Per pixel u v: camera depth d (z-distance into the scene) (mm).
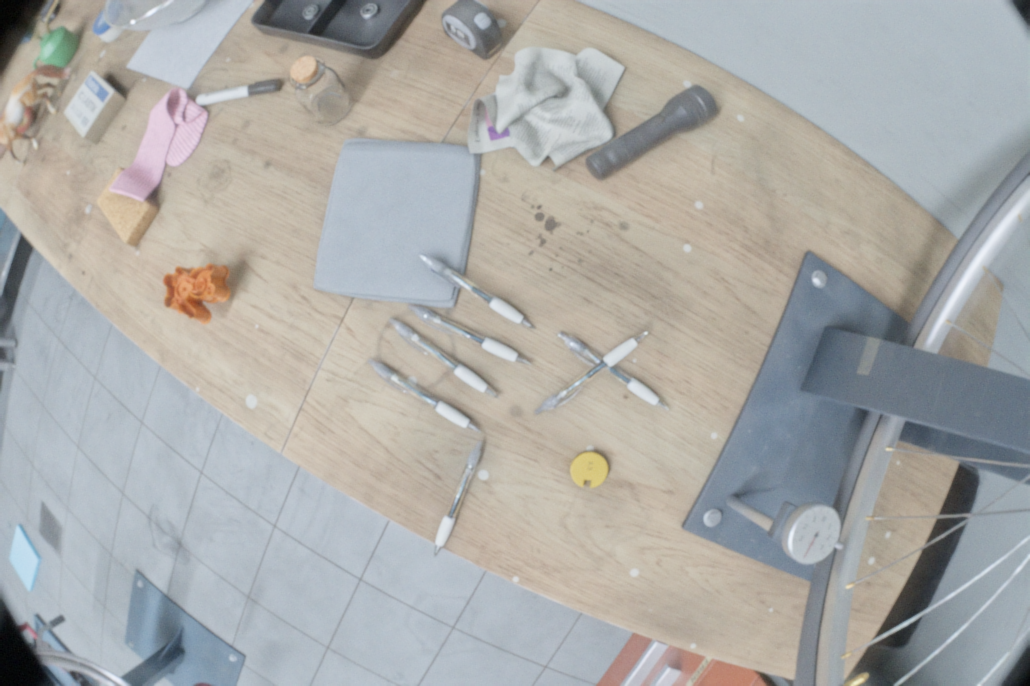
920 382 330
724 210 565
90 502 1395
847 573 365
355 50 556
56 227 567
